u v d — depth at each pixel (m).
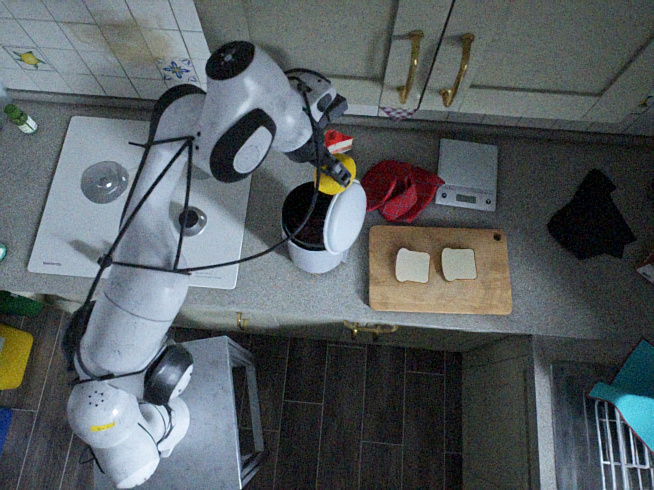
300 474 1.978
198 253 1.336
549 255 1.336
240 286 1.311
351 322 1.531
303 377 2.100
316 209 1.260
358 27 0.706
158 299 0.658
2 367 1.947
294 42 0.748
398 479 1.971
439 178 1.373
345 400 2.070
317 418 2.047
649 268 1.274
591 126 1.384
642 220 1.368
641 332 1.267
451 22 0.672
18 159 1.438
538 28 0.679
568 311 1.286
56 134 1.465
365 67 0.788
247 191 1.396
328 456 1.999
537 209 1.380
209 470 1.297
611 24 0.661
